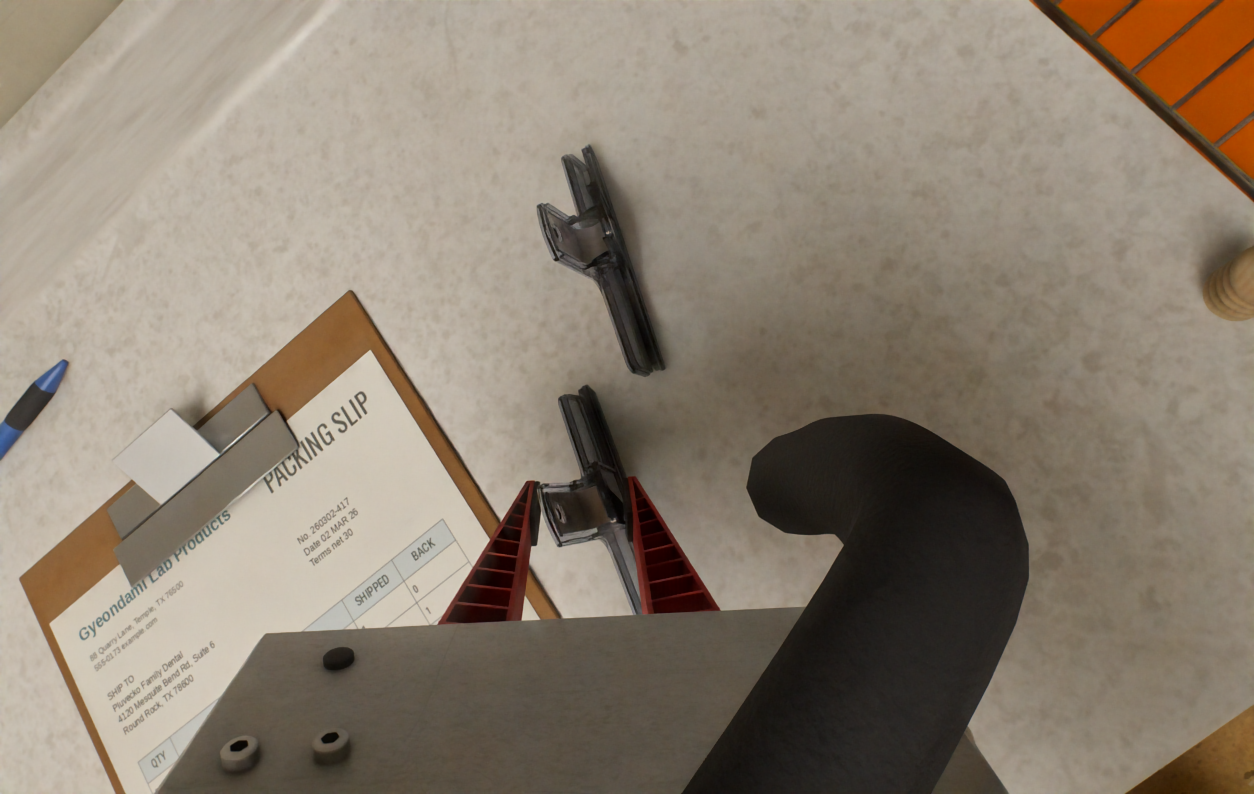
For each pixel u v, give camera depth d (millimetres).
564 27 370
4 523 424
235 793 133
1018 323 306
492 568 246
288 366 385
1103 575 289
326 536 369
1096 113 307
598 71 363
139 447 380
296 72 407
